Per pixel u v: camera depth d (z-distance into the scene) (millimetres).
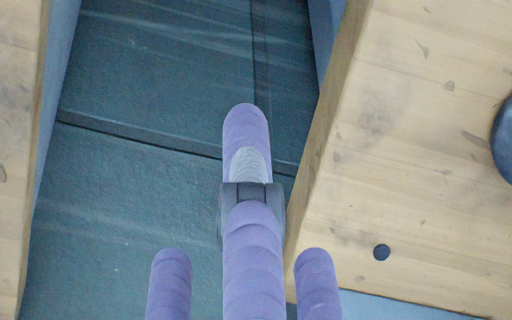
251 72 620
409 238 450
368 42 386
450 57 392
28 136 344
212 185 522
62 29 473
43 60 350
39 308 420
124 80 568
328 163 421
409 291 471
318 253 255
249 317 161
